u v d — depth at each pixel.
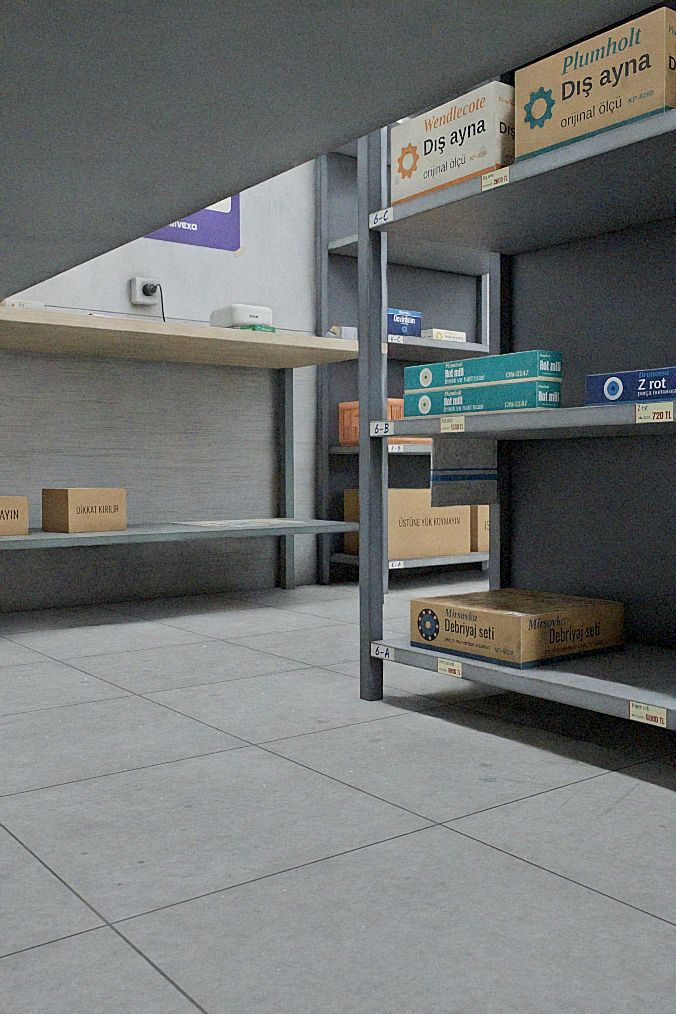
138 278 3.302
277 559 3.727
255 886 1.053
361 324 1.879
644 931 0.946
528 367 1.577
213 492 3.551
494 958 0.895
